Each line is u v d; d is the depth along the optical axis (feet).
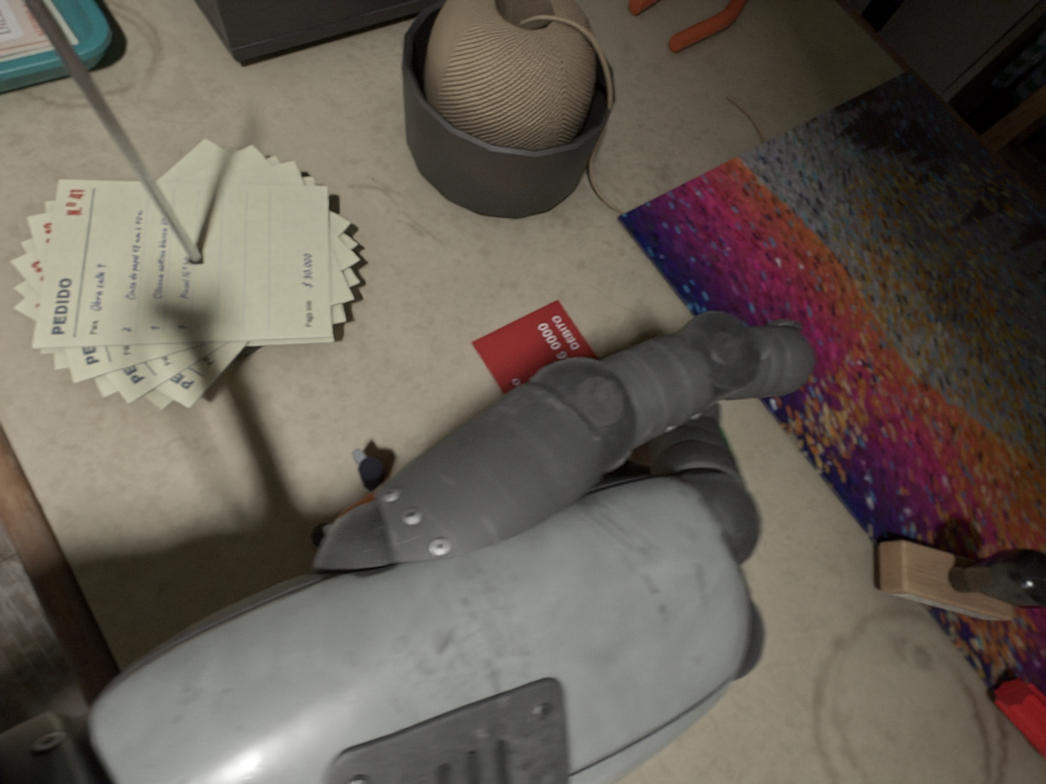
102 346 0.741
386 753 0.277
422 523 0.341
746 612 0.402
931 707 0.866
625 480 0.405
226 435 0.799
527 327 0.951
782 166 1.204
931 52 4.099
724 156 1.193
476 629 0.306
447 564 0.328
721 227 1.110
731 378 0.479
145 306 0.767
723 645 0.382
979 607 0.861
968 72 3.984
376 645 0.291
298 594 0.317
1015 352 1.149
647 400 0.445
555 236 1.033
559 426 0.395
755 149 1.206
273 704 0.273
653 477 0.410
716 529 0.381
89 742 0.269
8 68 0.865
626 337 0.988
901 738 0.840
